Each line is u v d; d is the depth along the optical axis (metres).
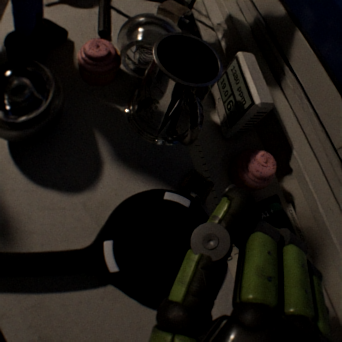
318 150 0.377
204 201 0.292
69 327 0.130
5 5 1.003
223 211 0.097
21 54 0.220
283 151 0.398
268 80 0.430
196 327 0.064
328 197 0.345
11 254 0.128
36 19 0.219
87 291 0.165
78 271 0.160
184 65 0.314
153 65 0.238
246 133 0.401
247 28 0.496
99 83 0.295
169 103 0.255
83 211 0.210
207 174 0.320
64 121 0.248
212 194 0.307
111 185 0.244
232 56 0.505
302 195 0.367
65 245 0.180
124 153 0.273
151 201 0.244
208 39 0.489
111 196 0.237
